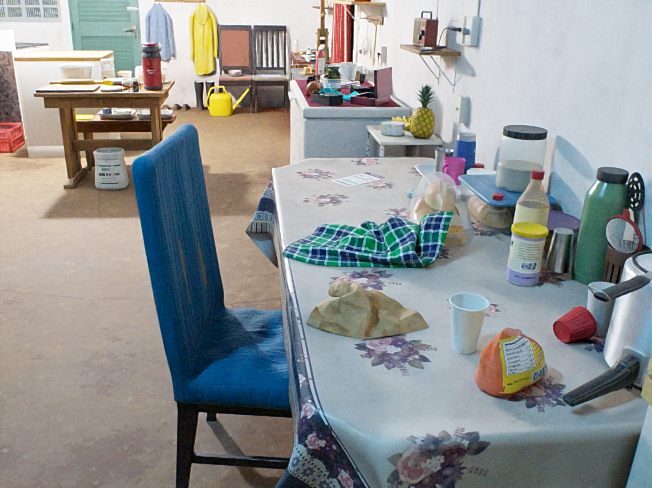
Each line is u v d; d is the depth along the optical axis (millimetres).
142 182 1513
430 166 2637
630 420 1067
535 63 2110
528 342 1147
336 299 1394
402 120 3252
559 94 1950
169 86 4964
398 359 1263
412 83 3733
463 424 1063
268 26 8248
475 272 1671
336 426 1072
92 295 3240
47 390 2461
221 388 1737
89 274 3478
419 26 3003
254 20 8261
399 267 1685
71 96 4573
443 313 1451
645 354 1140
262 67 8390
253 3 8180
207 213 1992
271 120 7791
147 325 2962
